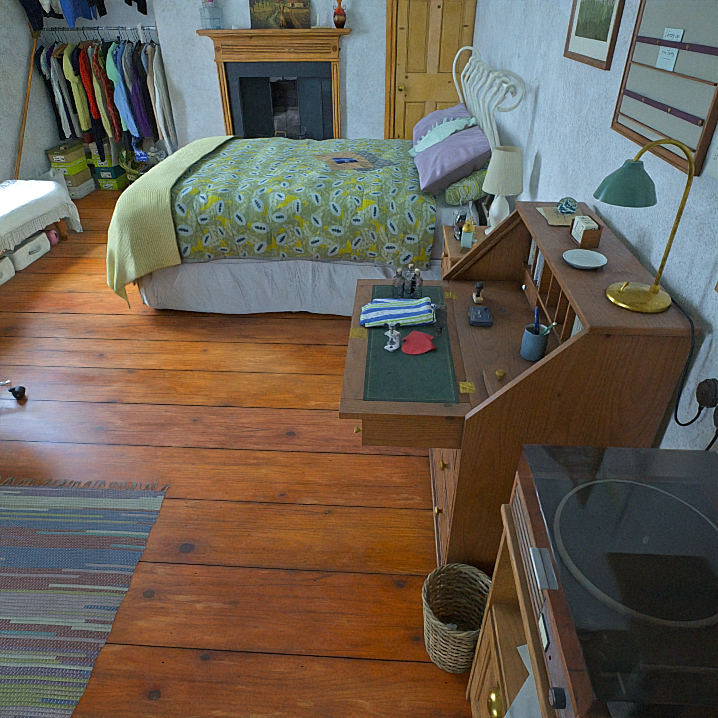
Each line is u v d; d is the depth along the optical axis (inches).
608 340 44.16
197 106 197.13
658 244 52.08
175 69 190.59
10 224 140.35
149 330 122.78
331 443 91.10
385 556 72.52
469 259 73.45
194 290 125.64
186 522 77.48
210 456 88.71
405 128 197.53
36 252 154.87
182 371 109.09
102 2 178.96
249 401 100.76
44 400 101.52
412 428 51.94
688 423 43.94
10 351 115.83
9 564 71.52
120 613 65.92
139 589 68.63
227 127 198.87
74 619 65.10
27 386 105.18
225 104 194.40
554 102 87.11
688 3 46.60
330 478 84.45
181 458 88.36
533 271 68.77
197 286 124.90
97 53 187.24
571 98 78.77
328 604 66.79
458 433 51.95
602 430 49.57
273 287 123.92
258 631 63.96
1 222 137.06
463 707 56.87
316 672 59.99
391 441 53.06
